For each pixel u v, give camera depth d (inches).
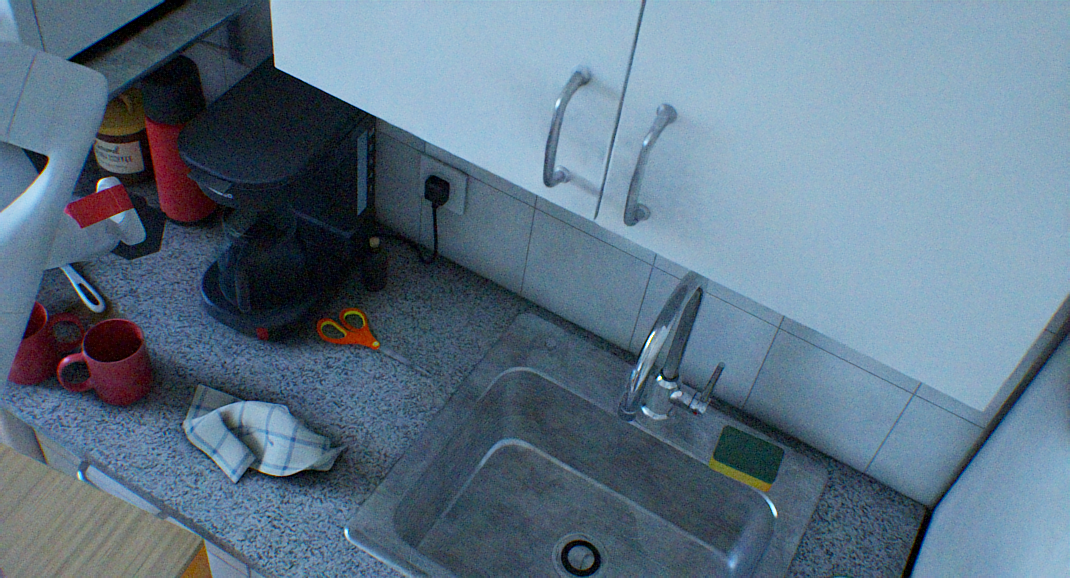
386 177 69.03
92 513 54.91
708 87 38.05
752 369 62.72
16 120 38.41
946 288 38.14
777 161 38.48
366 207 66.38
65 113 38.77
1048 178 33.67
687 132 39.73
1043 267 35.67
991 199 35.11
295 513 57.05
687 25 36.93
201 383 61.86
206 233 69.73
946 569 50.99
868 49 34.09
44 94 38.45
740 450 61.70
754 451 61.78
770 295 42.58
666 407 63.36
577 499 67.50
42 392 60.14
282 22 47.34
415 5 42.74
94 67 56.45
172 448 58.77
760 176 39.27
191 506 56.57
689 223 42.43
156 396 60.89
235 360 63.24
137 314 64.63
